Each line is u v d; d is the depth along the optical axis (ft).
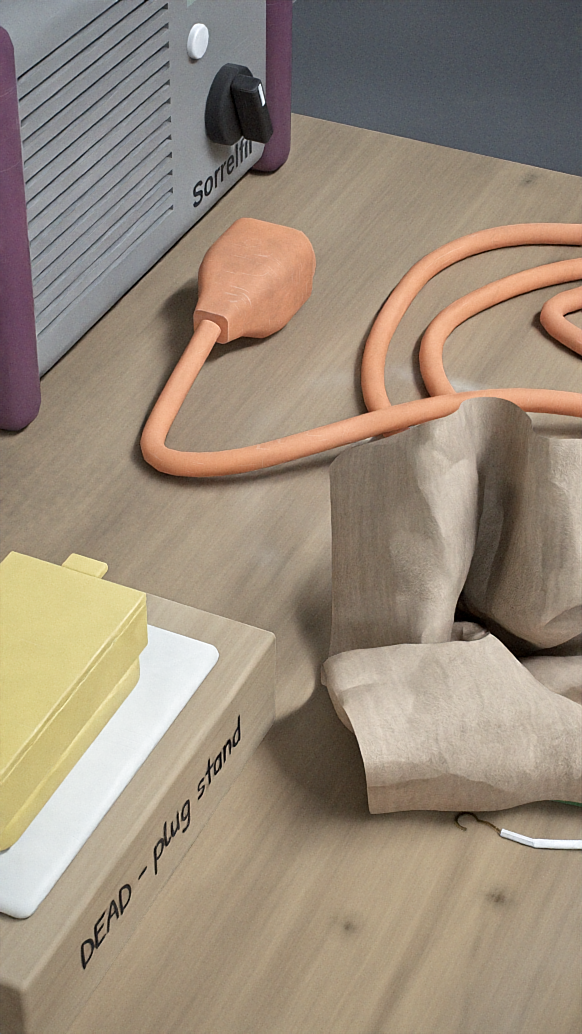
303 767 2.003
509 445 2.053
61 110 2.344
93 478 2.377
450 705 1.866
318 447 2.346
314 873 1.892
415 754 1.859
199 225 2.852
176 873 1.890
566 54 3.632
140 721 1.848
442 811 1.957
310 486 2.370
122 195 2.534
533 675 2.025
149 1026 1.750
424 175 2.977
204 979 1.791
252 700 1.963
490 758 1.875
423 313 2.674
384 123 3.407
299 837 1.928
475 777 1.886
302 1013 1.763
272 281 2.544
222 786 1.949
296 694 2.087
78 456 2.412
